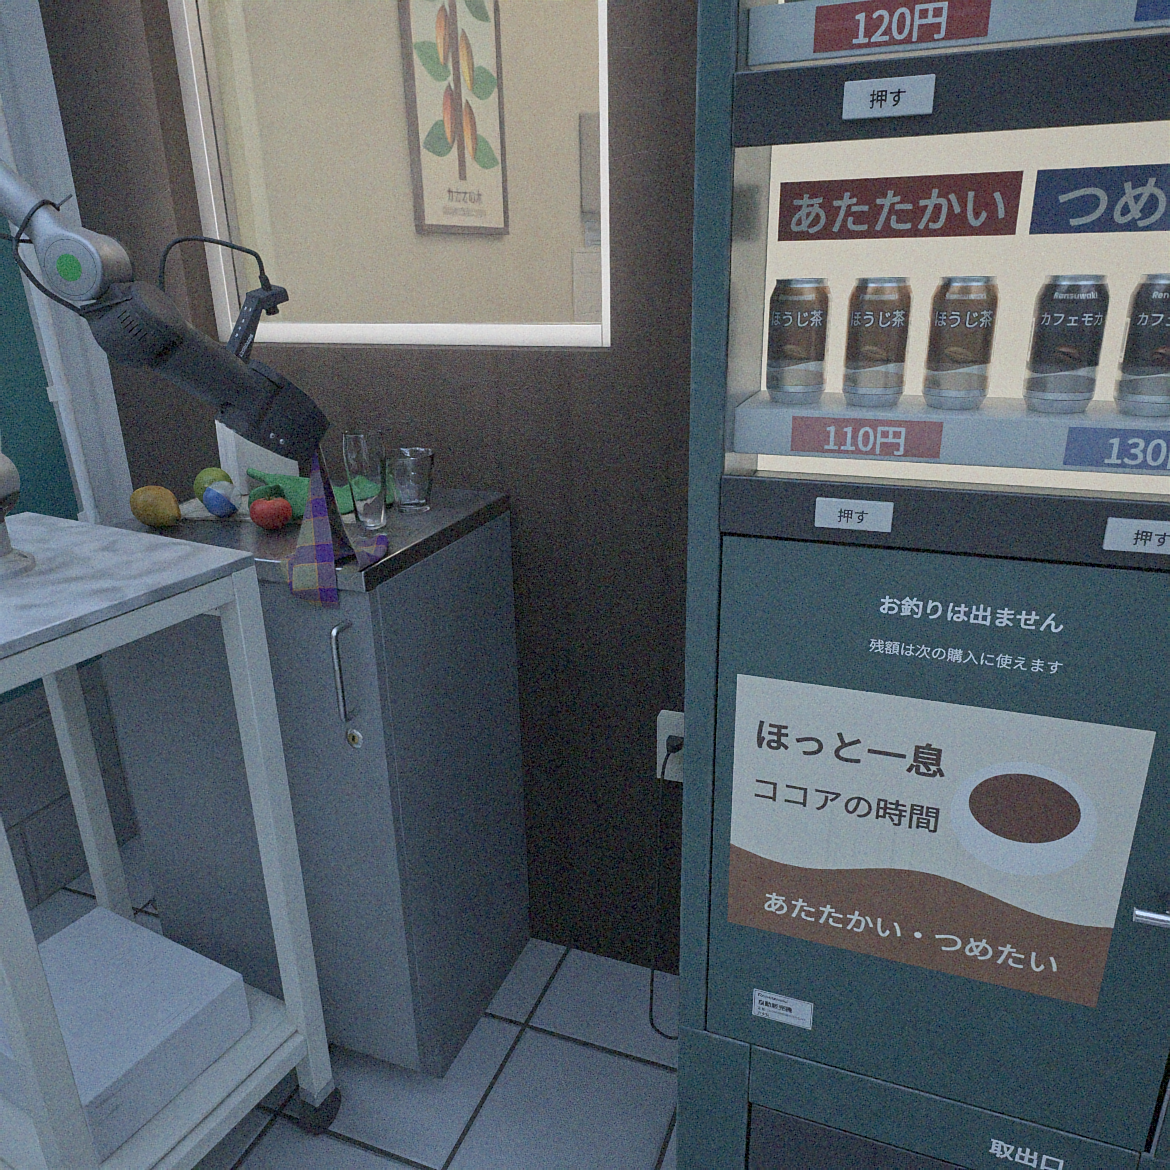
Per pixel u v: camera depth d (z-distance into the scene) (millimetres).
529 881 1790
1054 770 752
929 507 717
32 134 1640
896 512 728
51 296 930
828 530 752
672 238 1296
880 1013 892
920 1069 896
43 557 1131
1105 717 725
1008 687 744
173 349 980
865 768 813
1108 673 713
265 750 1197
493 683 1542
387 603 1210
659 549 1459
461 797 1475
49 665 923
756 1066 971
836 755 819
